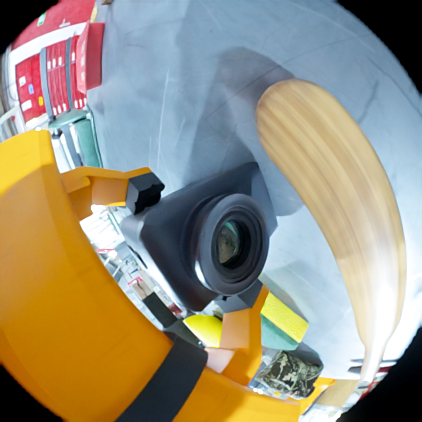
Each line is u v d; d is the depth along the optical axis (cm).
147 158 19.4
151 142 16.6
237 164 9.6
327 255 7.0
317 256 7.6
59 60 57.4
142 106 14.4
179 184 16.3
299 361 12.3
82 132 41.1
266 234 5.9
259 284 5.9
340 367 6.2
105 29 10.3
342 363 6.1
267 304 11.8
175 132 12.6
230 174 6.7
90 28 8.1
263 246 5.7
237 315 5.3
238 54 5.2
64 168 197.5
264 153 7.8
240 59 5.4
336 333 7.2
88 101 38.7
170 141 13.8
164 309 61.4
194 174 13.6
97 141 47.7
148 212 5.1
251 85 6.0
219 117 8.7
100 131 37.3
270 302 11.9
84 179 5.1
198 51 6.5
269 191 8.7
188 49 6.8
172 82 9.6
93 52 13.7
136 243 5.4
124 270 1061.0
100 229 522.0
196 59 7.0
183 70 8.2
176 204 5.1
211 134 9.9
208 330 25.0
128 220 8.0
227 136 9.1
